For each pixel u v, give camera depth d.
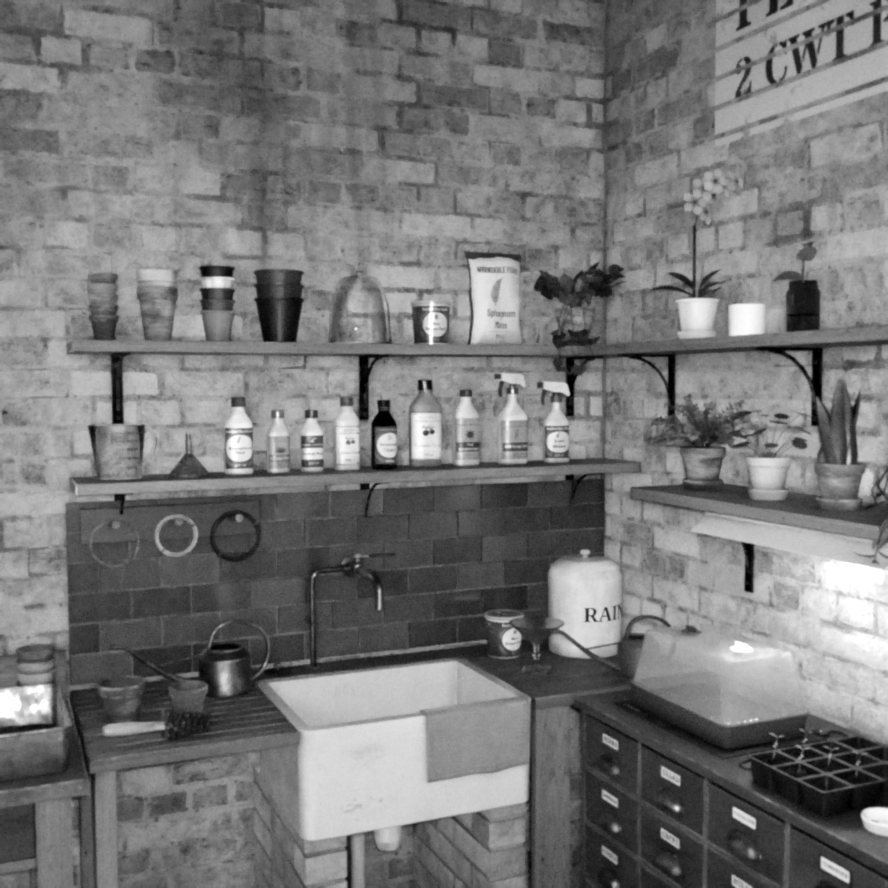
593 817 2.598
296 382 2.914
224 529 2.820
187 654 2.817
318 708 2.838
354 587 2.996
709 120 2.799
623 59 3.167
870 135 2.298
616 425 3.254
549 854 2.670
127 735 2.286
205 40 2.770
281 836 2.627
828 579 2.445
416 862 3.085
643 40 3.067
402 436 3.048
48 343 2.656
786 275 2.379
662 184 3.007
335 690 2.856
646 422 3.107
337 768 2.424
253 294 2.854
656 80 3.020
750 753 2.227
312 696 2.831
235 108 2.813
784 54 2.528
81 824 2.666
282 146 2.870
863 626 2.354
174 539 2.789
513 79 3.135
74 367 2.685
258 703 2.595
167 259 2.762
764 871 2.022
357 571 2.892
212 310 2.668
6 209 2.601
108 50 2.677
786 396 2.562
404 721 2.483
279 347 2.675
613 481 3.275
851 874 1.815
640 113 3.095
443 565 3.111
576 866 3.359
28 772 2.161
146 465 2.766
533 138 3.169
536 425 3.220
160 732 2.382
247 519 2.843
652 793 2.361
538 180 3.183
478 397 3.141
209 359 2.818
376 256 2.990
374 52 2.959
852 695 2.387
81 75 2.654
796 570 2.538
